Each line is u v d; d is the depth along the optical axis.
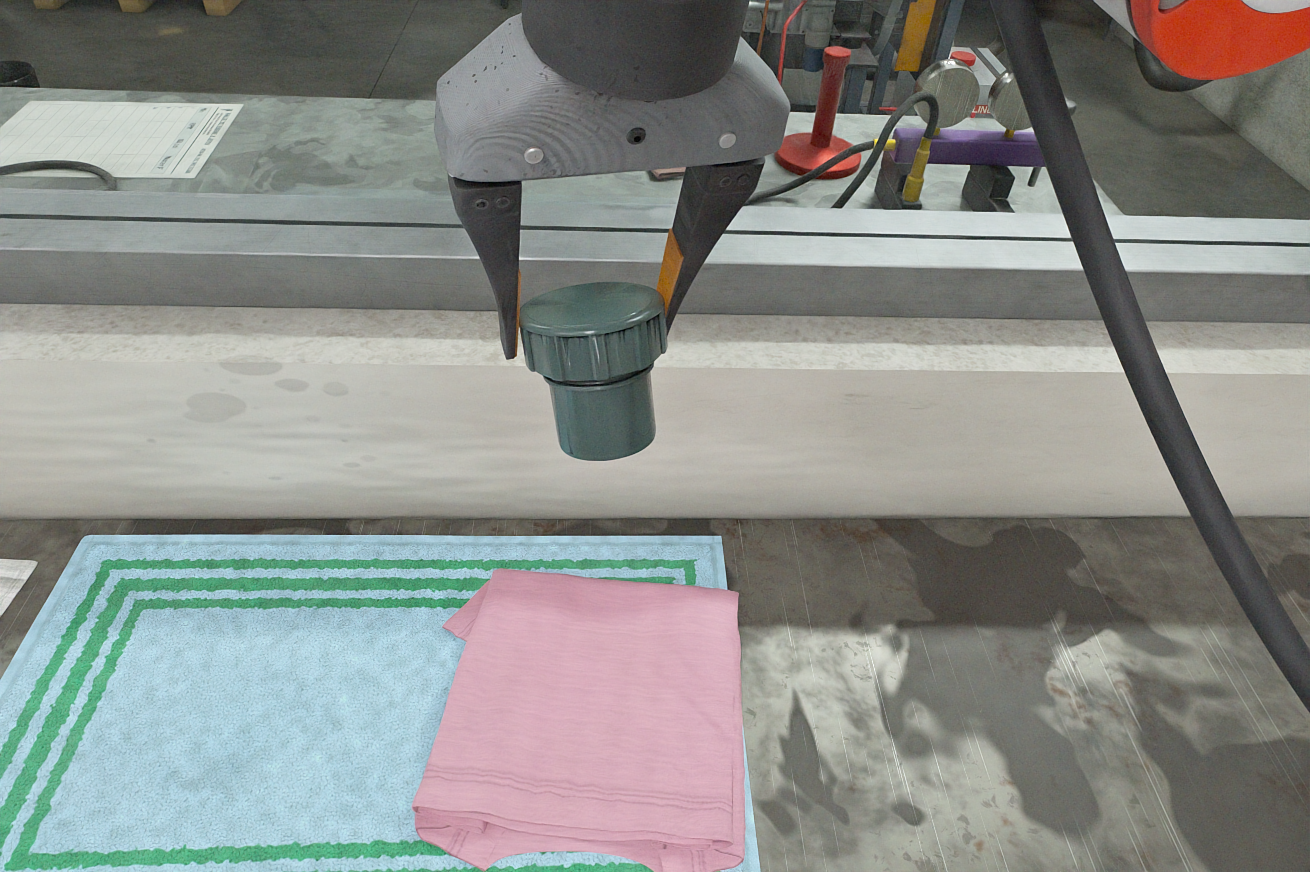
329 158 1.069
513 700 0.526
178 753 0.505
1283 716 0.566
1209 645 0.604
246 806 0.485
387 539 0.630
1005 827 0.503
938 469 0.647
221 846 0.469
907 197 0.975
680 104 0.246
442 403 0.577
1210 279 0.608
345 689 0.540
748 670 0.570
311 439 0.595
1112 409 0.610
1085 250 0.139
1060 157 0.135
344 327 0.578
